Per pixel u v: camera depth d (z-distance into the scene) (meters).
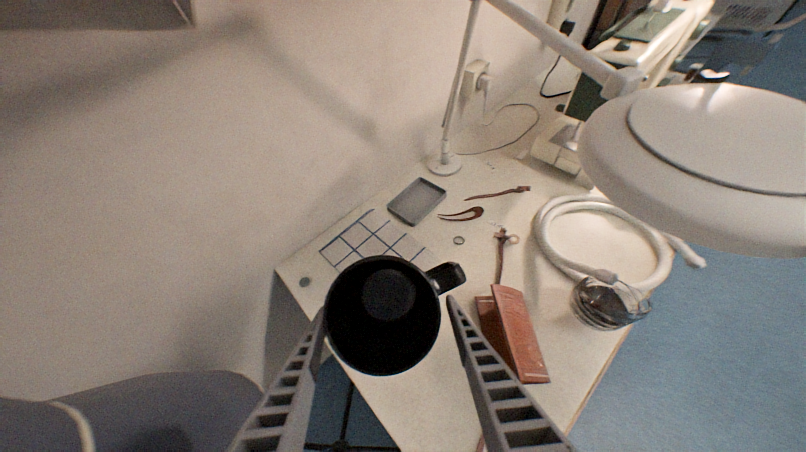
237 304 0.618
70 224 0.343
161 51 0.314
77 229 0.351
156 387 0.277
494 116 0.874
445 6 0.554
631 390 1.004
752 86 1.986
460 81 0.521
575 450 0.108
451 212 0.664
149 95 0.327
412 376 0.460
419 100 0.655
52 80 0.273
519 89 0.963
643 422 0.946
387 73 0.547
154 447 0.230
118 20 0.280
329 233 0.670
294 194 0.556
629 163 0.193
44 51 0.260
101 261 0.389
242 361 0.751
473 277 0.555
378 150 0.654
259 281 0.625
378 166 0.687
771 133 0.182
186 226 0.443
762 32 2.427
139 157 0.353
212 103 0.375
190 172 0.404
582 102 0.546
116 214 0.370
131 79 0.310
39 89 0.271
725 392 0.969
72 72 0.279
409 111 0.653
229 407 0.306
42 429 0.184
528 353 0.418
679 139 0.189
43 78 0.269
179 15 0.308
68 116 0.293
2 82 0.254
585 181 0.647
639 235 0.567
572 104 0.562
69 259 0.363
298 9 0.383
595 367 0.436
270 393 0.138
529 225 0.614
